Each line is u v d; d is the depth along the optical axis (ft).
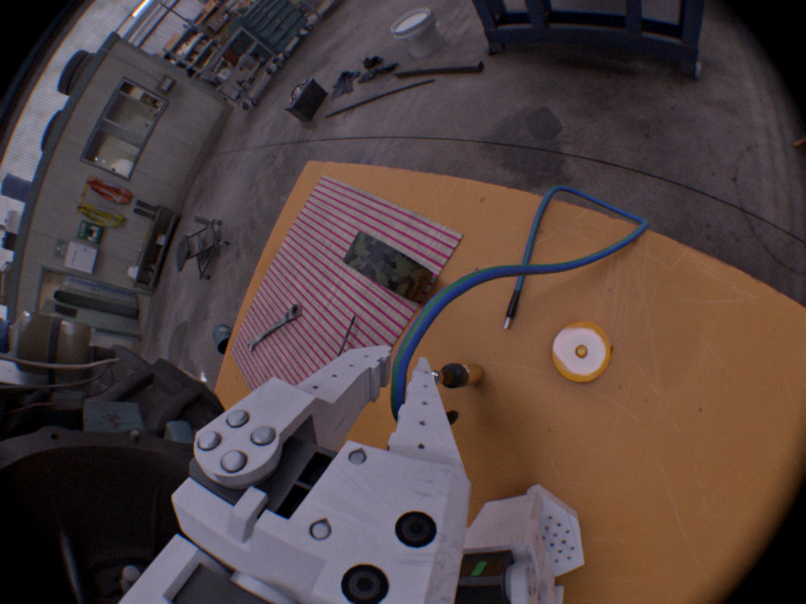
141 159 9.862
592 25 2.871
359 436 1.006
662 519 0.444
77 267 8.542
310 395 0.248
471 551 0.407
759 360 0.391
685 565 0.341
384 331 1.041
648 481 0.506
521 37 3.479
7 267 5.778
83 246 8.560
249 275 6.512
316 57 8.347
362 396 0.364
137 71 7.591
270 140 7.969
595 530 0.539
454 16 5.068
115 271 10.623
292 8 8.620
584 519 0.567
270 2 7.821
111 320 12.174
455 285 0.391
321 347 1.187
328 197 1.386
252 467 0.168
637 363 0.608
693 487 0.423
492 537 0.423
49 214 6.849
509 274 0.460
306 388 0.302
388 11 6.805
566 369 0.674
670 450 0.497
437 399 0.311
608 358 0.621
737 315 0.456
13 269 5.741
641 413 0.571
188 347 8.012
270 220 6.548
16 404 0.787
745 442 0.364
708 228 2.114
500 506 0.575
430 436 0.254
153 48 12.720
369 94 5.764
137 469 1.101
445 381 0.620
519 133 3.651
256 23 7.960
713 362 0.481
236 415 0.206
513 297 0.800
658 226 2.483
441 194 1.046
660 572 0.378
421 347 0.958
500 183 3.670
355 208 1.262
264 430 0.197
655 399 0.558
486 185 0.956
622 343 0.642
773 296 0.385
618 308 0.665
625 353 0.632
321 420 0.262
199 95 10.700
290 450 0.214
